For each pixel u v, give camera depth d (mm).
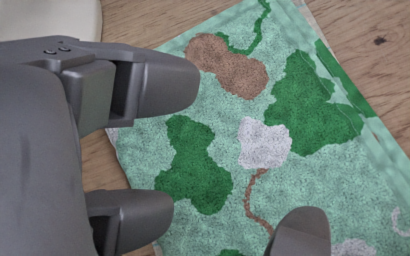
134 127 346
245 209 309
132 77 151
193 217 313
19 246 55
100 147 356
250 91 339
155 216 180
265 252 121
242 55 352
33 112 77
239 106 337
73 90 118
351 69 343
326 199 301
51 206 62
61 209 63
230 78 346
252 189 313
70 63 121
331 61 342
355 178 303
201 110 341
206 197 316
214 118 337
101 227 170
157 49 368
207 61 355
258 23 360
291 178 311
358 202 297
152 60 154
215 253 301
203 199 316
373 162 305
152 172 330
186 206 317
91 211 160
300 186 308
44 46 128
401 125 321
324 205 300
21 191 61
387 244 284
